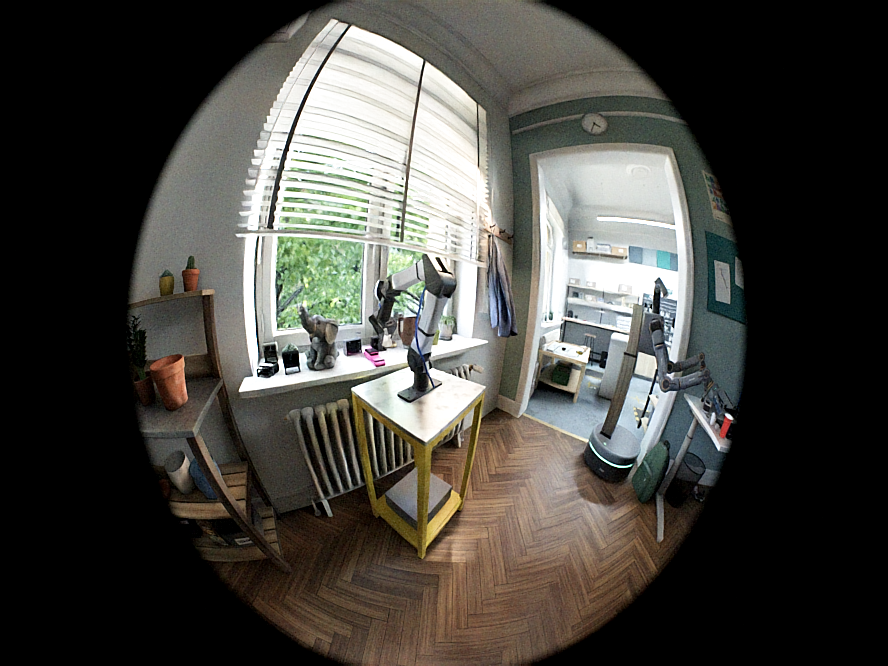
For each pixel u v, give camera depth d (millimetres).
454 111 948
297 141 471
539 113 1231
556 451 1344
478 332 1613
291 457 702
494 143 1403
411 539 634
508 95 1285
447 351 1185
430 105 813
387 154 770
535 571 471
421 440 458
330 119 509
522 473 1176
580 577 332
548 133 1248
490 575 507
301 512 685
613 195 2429
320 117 475
